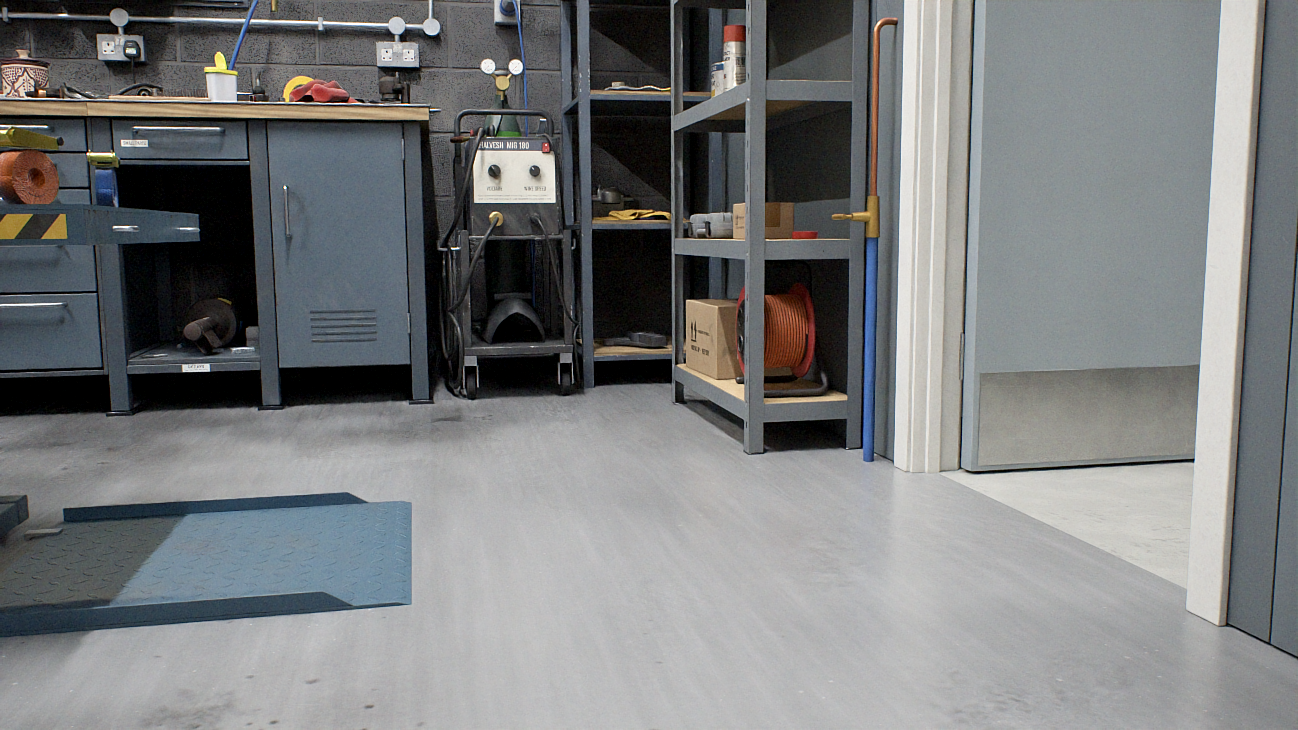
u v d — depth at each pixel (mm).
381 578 1579
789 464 2355
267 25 3634
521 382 3677
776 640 1344
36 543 1793
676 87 3106
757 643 1335
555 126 3897
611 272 4004
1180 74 2226
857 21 2390
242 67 3657
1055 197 2201
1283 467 1282
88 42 3552
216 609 1427
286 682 1229
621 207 3866
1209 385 1380
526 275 3940
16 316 2978
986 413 2227
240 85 3663
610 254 3995
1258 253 1309
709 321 2890
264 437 2715
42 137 1415
